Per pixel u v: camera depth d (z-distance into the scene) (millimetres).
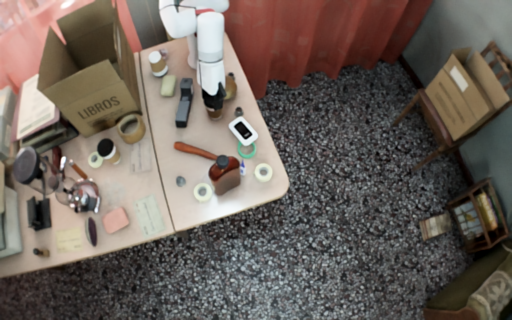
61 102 708
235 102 1022
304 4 1265
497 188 1472
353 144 1833
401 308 1427
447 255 1562
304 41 1510
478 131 1438
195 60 1042
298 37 1491
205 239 1549
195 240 1543
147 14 1199
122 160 910
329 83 2014
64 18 749
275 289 1464
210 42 716
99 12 817
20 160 515
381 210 1670
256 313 1405
